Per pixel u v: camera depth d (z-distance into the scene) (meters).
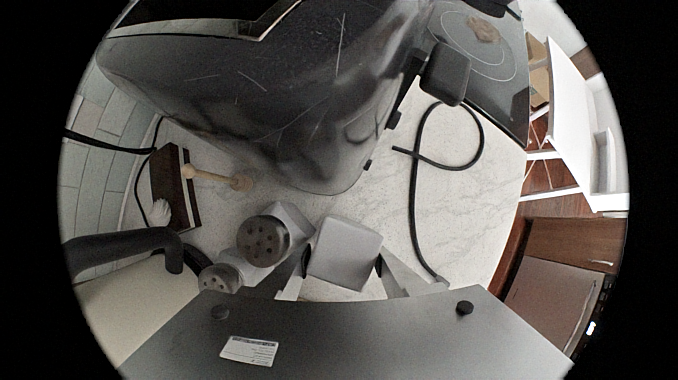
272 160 0.071
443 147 0.232
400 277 0.093
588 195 0.376
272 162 0.074
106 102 0.124
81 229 0.126
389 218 0.225
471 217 0.226
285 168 0.082
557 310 0.545
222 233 0.221
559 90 0.405
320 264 0.127
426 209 0.226
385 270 0.114
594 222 0.506
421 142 0.232
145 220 0.215
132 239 0.094
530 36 0.874
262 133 0.051
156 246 0.121
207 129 0.053
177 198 0.185
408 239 0.224
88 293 0.056
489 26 0.252
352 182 0.176
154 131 0.230
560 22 0.538
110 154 0.164
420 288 0.075
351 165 0.100
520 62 0.247
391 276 0.099
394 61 0.051
